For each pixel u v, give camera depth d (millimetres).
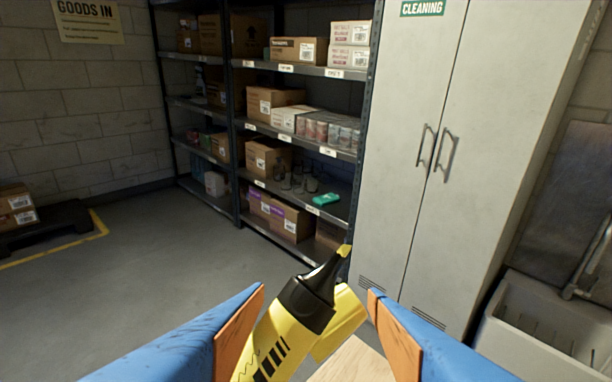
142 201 2819
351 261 1616
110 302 1721
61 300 1718
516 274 1487
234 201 2401
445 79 1040
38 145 2278
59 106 2291
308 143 1650
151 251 2155
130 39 2475
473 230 1120
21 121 2166
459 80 1011
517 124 934
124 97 2580
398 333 105
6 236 2007
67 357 1414
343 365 486
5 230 2049
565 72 839
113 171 2709
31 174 2304
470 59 972
